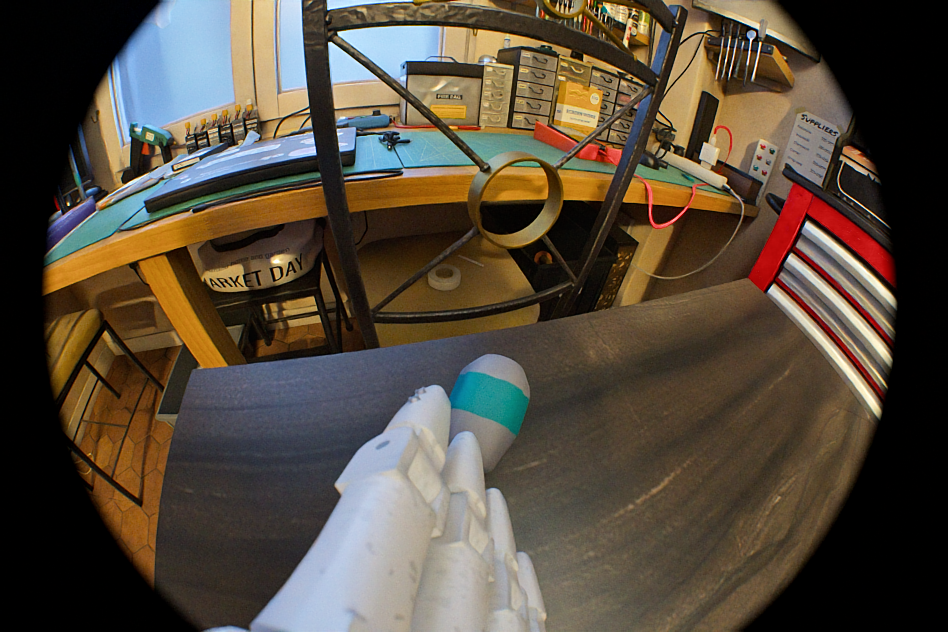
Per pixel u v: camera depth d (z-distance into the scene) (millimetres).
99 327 409
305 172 324
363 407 137
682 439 128
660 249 1055
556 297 839
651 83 243
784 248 364
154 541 338
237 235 532
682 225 1010
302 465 108
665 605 62
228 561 64
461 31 629
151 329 817
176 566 50
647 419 140
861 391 195
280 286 617
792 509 77
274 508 90
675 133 748
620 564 82
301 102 624
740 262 778
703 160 639
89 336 364
